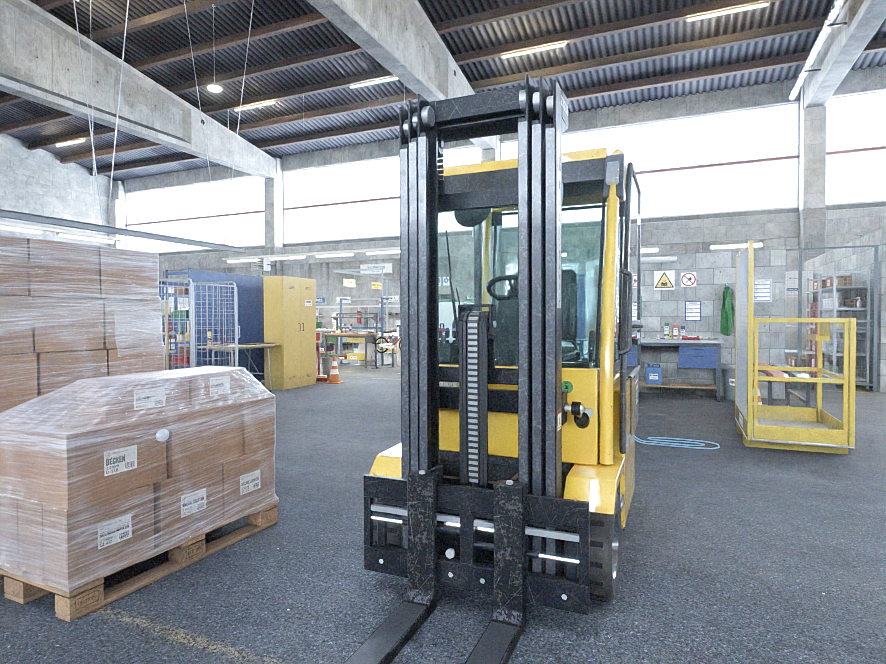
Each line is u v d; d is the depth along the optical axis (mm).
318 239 20614
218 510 2903
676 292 8648
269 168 20495
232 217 22243
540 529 2149
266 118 18205
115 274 3282
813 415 5776
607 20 12725
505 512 2144
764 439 4973
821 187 13890
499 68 14759
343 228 20169
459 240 18219
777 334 8118
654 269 8769
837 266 11101
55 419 2333
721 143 15249
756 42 13189
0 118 19446
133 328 3395
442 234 18526
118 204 24277
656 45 13439
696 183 15516
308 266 20679
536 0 12158
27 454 2325
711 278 8449
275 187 20766
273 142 19706
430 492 2270
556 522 2109
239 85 16352
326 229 20464
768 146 14806
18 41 12821
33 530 2315
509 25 13080
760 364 7558
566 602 2100
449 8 12673
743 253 5418
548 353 2205
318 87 15932
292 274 20979
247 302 9580
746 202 15038
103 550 2342
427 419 2391
